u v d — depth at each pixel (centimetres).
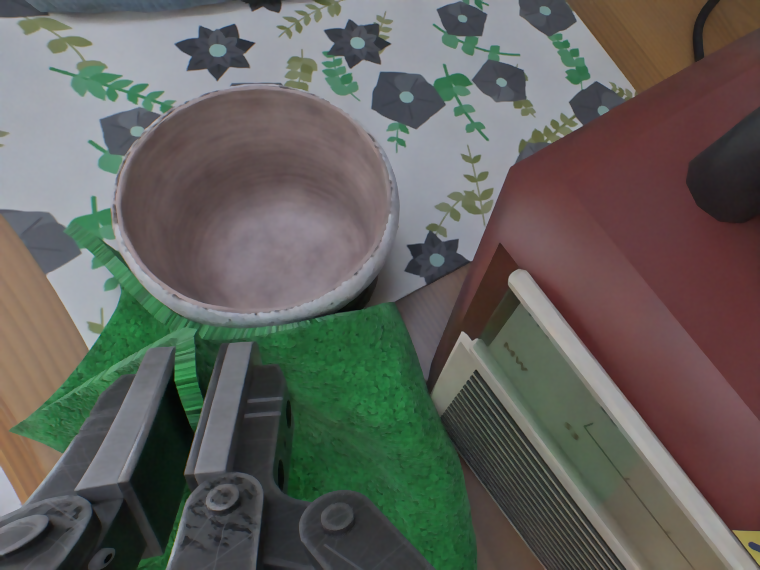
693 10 33.2
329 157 19.1
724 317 7.8
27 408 18.2
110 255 16.2
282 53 24.9
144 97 22.5
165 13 24.1
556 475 11.9
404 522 18.2
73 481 9.8
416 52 26.7
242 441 10.8
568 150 8.7
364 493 18.5
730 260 8.1
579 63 29.2
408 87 25.9
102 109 21.9
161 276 15.5
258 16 25.2
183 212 18.0
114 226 14.5
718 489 7.6
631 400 7.9
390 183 16.9
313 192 21.1
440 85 26.4
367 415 16.2
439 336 22.5
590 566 13.7
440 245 23.6
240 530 8.8
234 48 24.3
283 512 9.7
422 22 27.5
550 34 29.3
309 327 15.0
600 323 7.9
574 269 8.0
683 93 9.5
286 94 17.2
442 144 25.4
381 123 24.9
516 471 14.4
